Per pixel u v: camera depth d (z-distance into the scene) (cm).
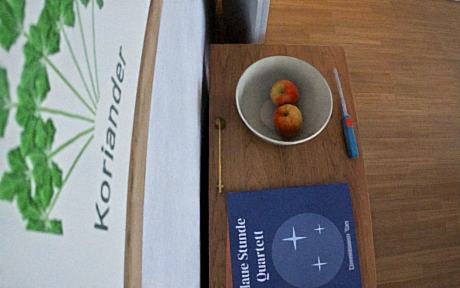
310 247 73.0
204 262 85.9
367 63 182.4
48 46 9.0
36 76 8.4
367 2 200.2
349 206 76.4
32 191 8.2
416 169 160.2
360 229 75.9
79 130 11.4
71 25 10.4
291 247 73.0
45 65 8.9
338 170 81.1
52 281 8.8
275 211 75.9
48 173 9.1
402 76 180.1
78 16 10.9
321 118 78.6
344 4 198.5
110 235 14.2
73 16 10.5
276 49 93.4
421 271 141.8
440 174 159.3
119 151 16.1
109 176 14.6
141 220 18.2
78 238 10.9
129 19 17.3
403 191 156.0
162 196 34.8
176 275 41.1
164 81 36.6
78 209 11.1
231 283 70.7
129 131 17.9
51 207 9.2
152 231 29.5
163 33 35.4
